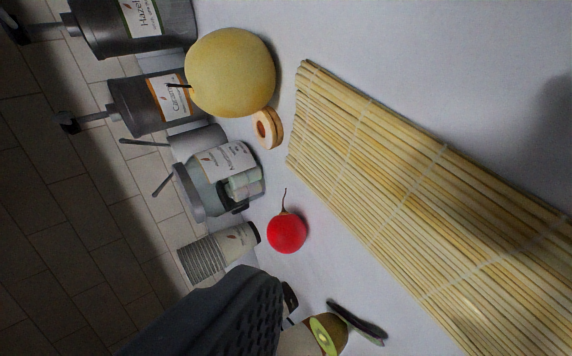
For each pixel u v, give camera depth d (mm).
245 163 345
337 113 172
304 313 476
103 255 498
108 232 495
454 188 122
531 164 101
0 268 425
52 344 483
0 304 434
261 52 206
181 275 586
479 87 106
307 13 174
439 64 116
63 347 493
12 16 295
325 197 231
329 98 172
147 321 566
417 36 120
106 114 371
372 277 231
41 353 477
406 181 148
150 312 566
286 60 216
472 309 140
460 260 137
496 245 116
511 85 97
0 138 397
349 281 273
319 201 262
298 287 445
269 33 223
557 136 92
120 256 514
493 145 110
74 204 460
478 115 111
